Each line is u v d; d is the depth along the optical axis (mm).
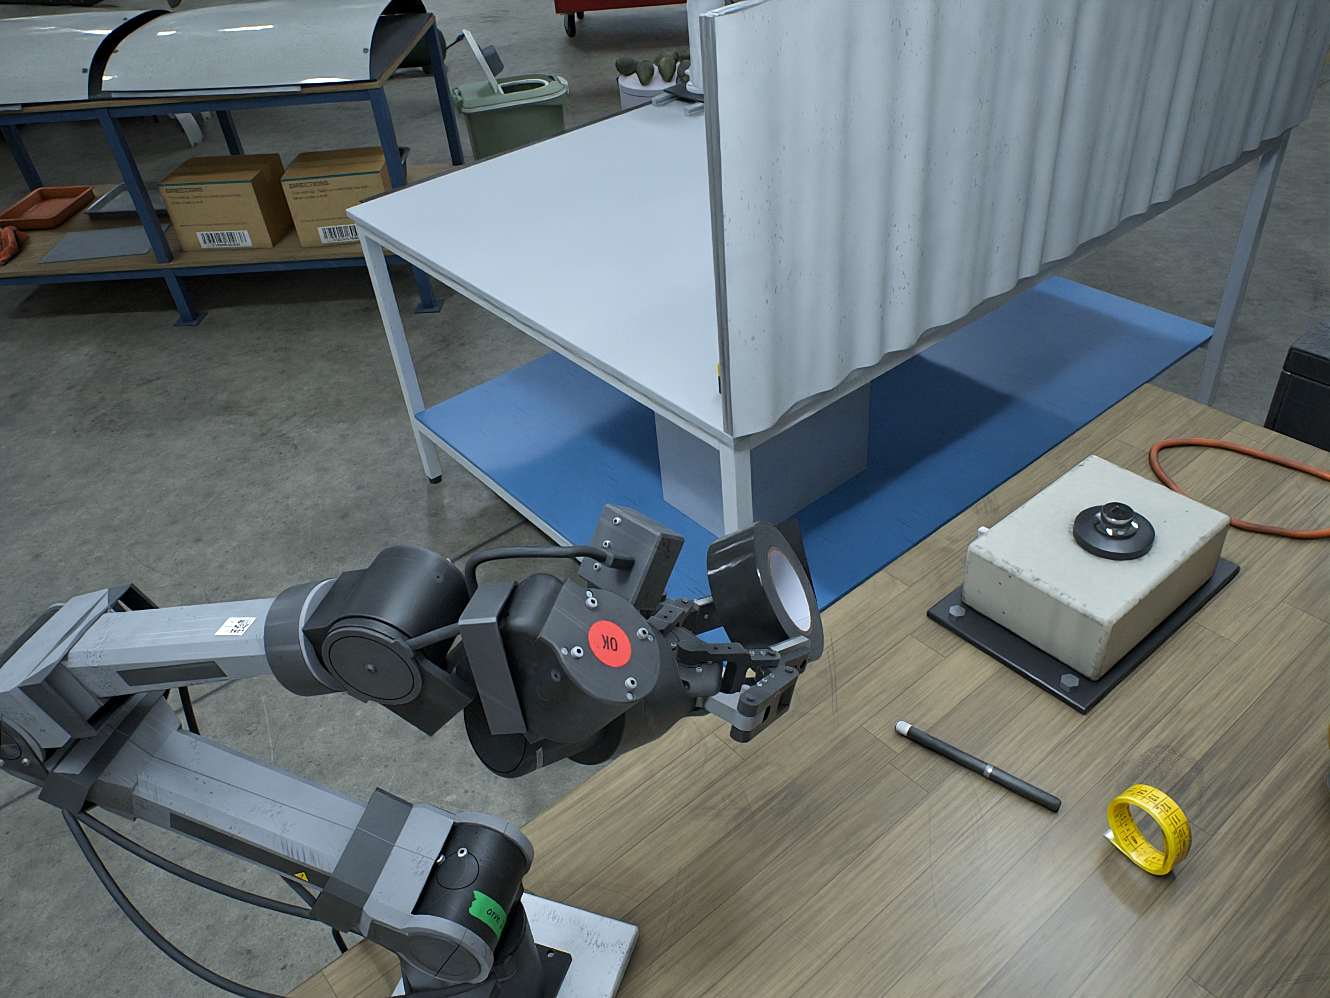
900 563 1068
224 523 2756
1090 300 2845
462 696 488
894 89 1413
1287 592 992
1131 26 1708
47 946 1829
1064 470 1166
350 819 652
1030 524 974
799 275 1461
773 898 788
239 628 530
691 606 659
